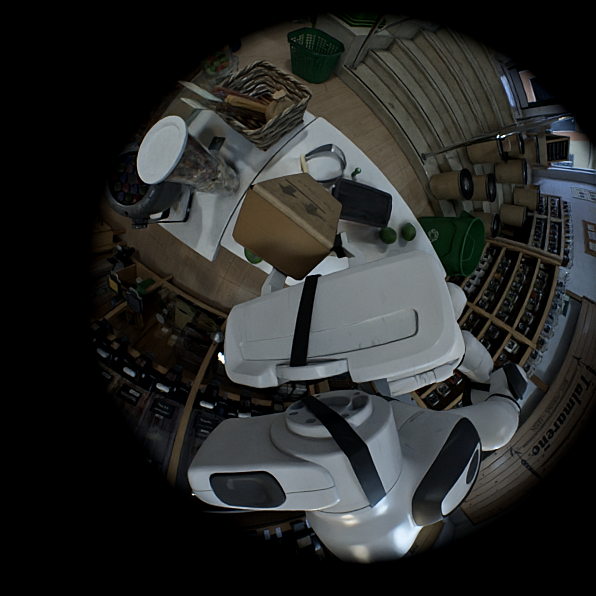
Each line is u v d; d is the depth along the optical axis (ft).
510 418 0.252
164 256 1.659
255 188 0.191
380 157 3.423
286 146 0.864
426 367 0.223
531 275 2.924
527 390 1.470
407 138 2.847
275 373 0.227
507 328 2.523
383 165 3.592
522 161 1.487
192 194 0.587
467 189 3.070
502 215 3.828
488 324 3.109
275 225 0.260
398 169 3.821
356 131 2.741
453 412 0.509
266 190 0.205
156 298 1.490
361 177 1.320
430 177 3.792
